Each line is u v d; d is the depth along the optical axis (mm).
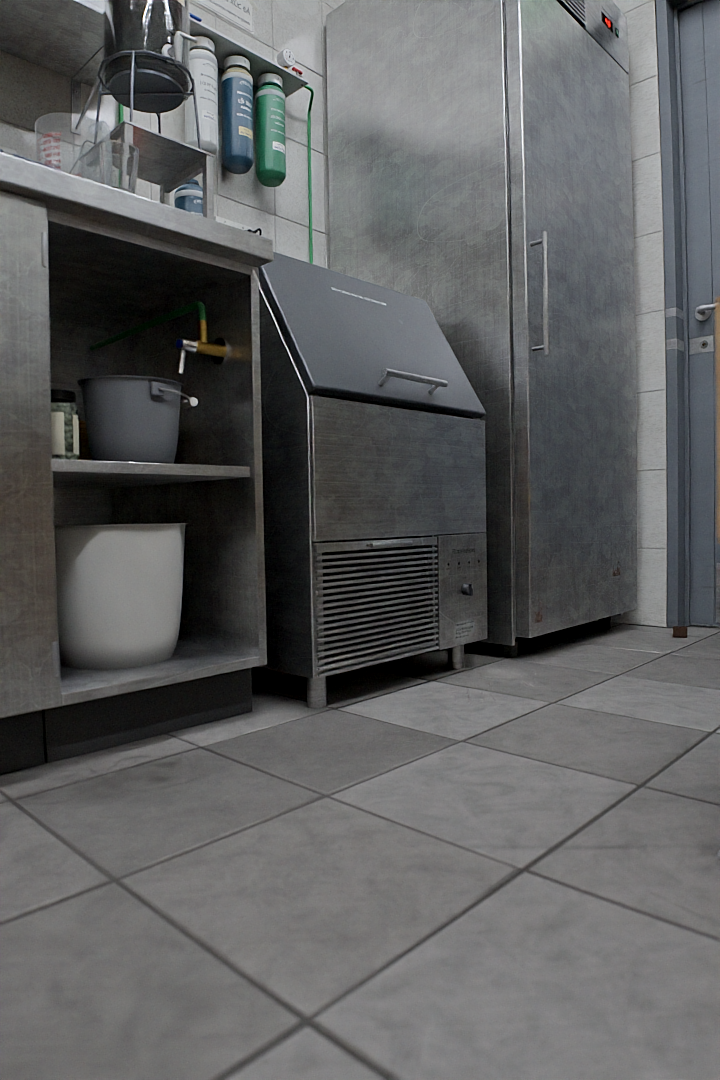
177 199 1673
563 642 2027
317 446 1308
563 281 1842
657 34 2155
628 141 2140
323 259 2192
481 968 573
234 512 1347
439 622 1584
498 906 667
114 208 1041
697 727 1205
